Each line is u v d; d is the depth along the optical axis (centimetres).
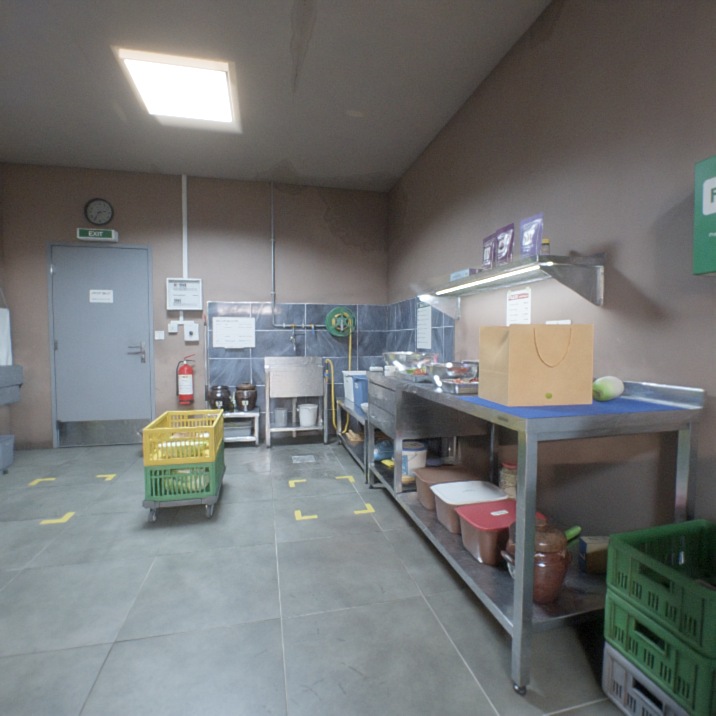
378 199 462.8
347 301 459.7
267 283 438.1
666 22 140.8
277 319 441.4
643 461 153.7
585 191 180.1
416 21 212.2
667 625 99.1
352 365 463.4
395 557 198.2
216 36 222.2
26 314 386.0
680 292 139.1
